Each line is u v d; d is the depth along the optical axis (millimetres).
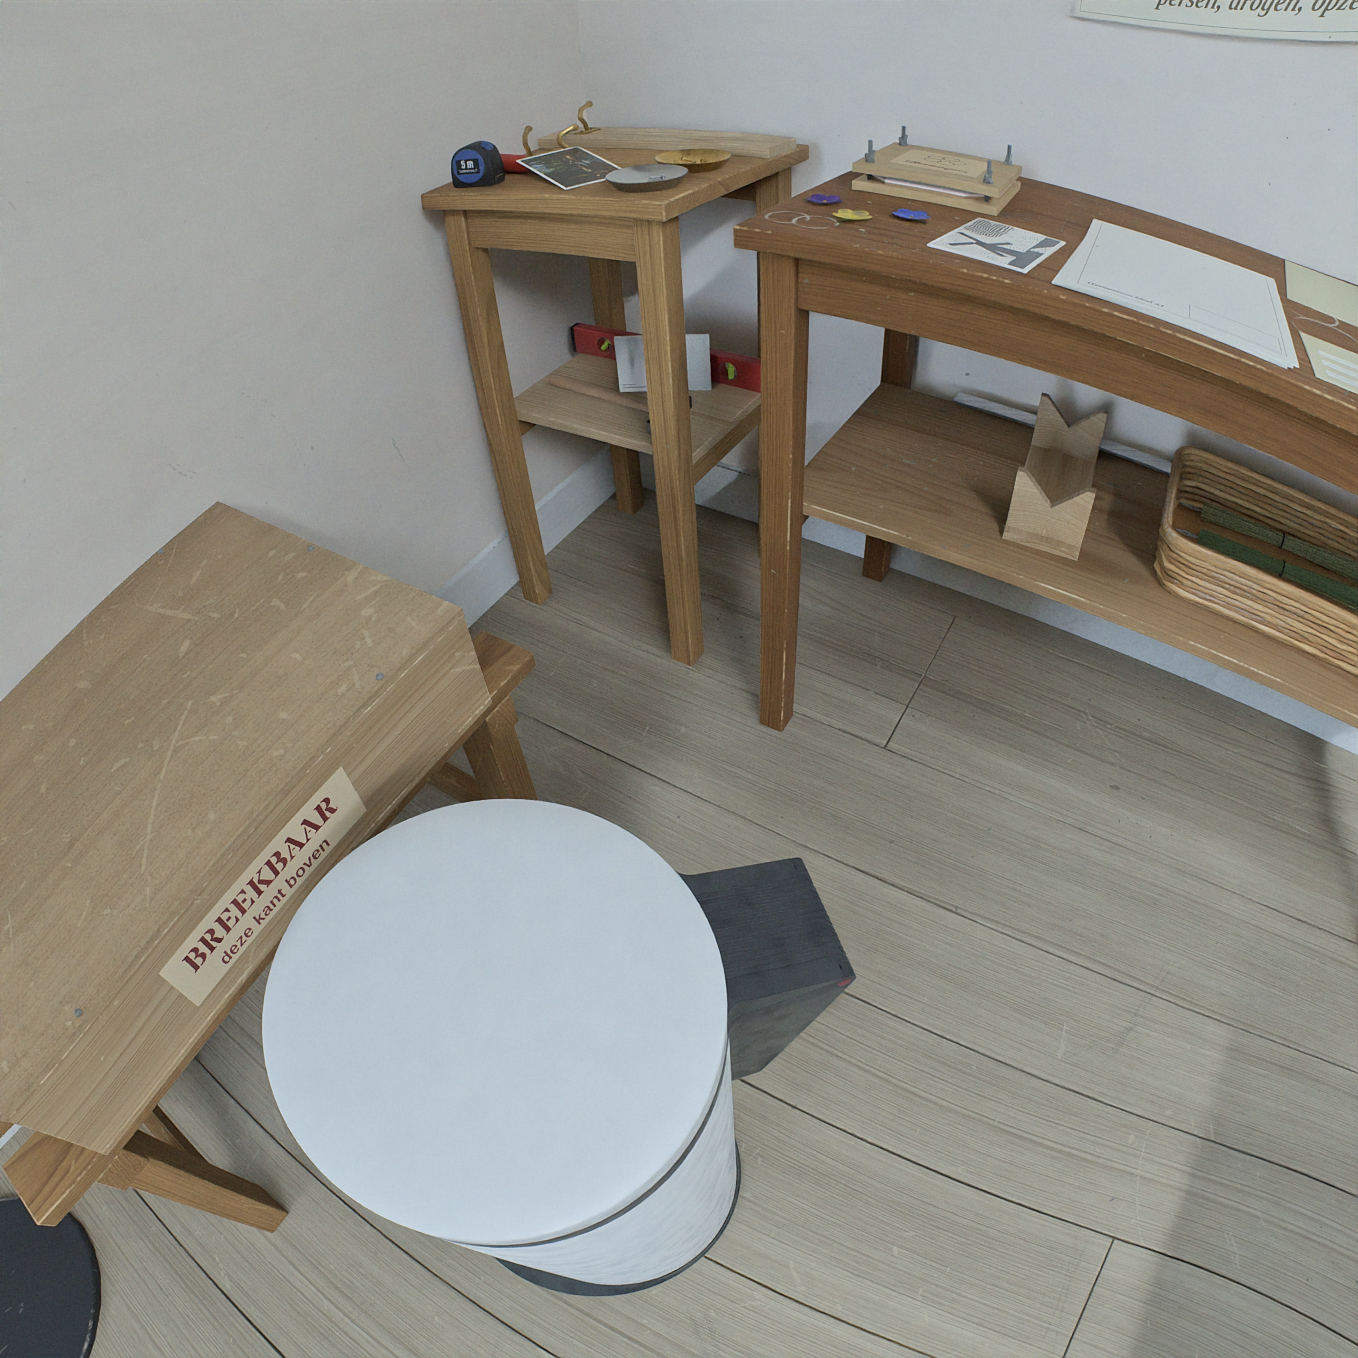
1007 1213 852
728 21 1031
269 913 691
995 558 1006
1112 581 973
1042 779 1290
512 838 554
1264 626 895
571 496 1707
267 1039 459
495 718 935
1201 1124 888
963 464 1146
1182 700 1384
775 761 1340
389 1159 407
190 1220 829
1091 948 1089
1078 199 934
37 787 665
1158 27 755
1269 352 609
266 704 729
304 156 861
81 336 709
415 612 803
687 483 1223
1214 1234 782
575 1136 420
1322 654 863
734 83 1113
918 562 1594
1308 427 625
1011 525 1027
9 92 560
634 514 1787
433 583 1461
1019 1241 824
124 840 626
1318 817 1191
